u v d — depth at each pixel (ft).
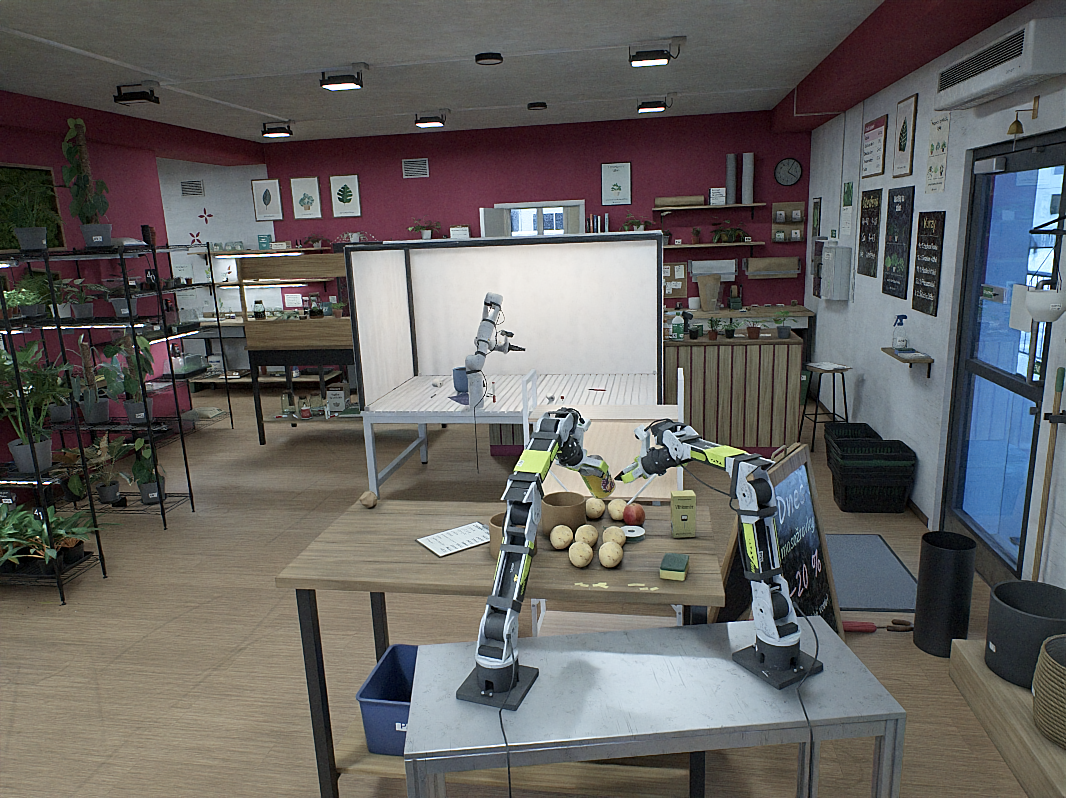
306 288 29.080
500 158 26.736
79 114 19.048
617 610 11.756
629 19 13.171
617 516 7.575
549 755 4.873
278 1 11.344
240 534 15.425
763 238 25.919
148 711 9.716
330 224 28.325
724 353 18.354
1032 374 10.265
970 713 9.008
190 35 13.007
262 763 8.664
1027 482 10.754
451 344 18.898
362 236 27.867
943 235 13.496
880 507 15.073
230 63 15.192
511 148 26.593
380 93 19.123
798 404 18.350
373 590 6.583
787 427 18.524
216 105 19.839
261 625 11.758
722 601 6.073
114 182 20.920
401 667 8.371
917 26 11.402
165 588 13.155
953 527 13.419
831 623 9.642
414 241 16.844
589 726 4.967
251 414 25.954
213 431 23.857
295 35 13.293
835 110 20.214
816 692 5.222
